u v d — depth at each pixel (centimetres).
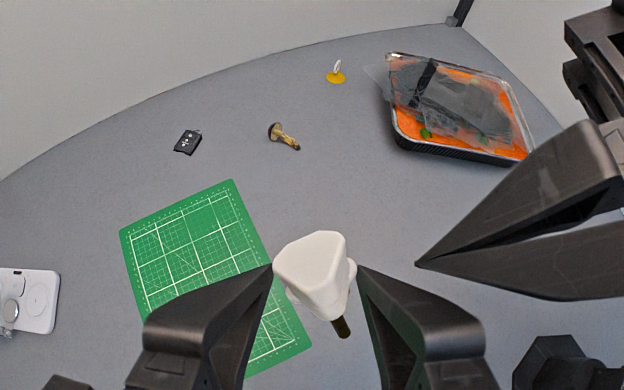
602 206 7.0
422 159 49.1
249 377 34.6
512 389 34.3
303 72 56.2
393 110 46.7
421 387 6.7
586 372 27.9
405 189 46.5
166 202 43.4
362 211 44.5
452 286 40.6
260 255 40.7
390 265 41.5
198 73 53.5
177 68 49.7
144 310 36.6
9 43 25.9
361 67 57.9
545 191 6.5
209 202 43.4
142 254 39.6
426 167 48.5
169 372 6.2
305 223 43.3
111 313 36.2
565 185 6.0
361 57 59.4
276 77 55.2
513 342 37.4
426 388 6.2
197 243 40.8
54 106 40.1
